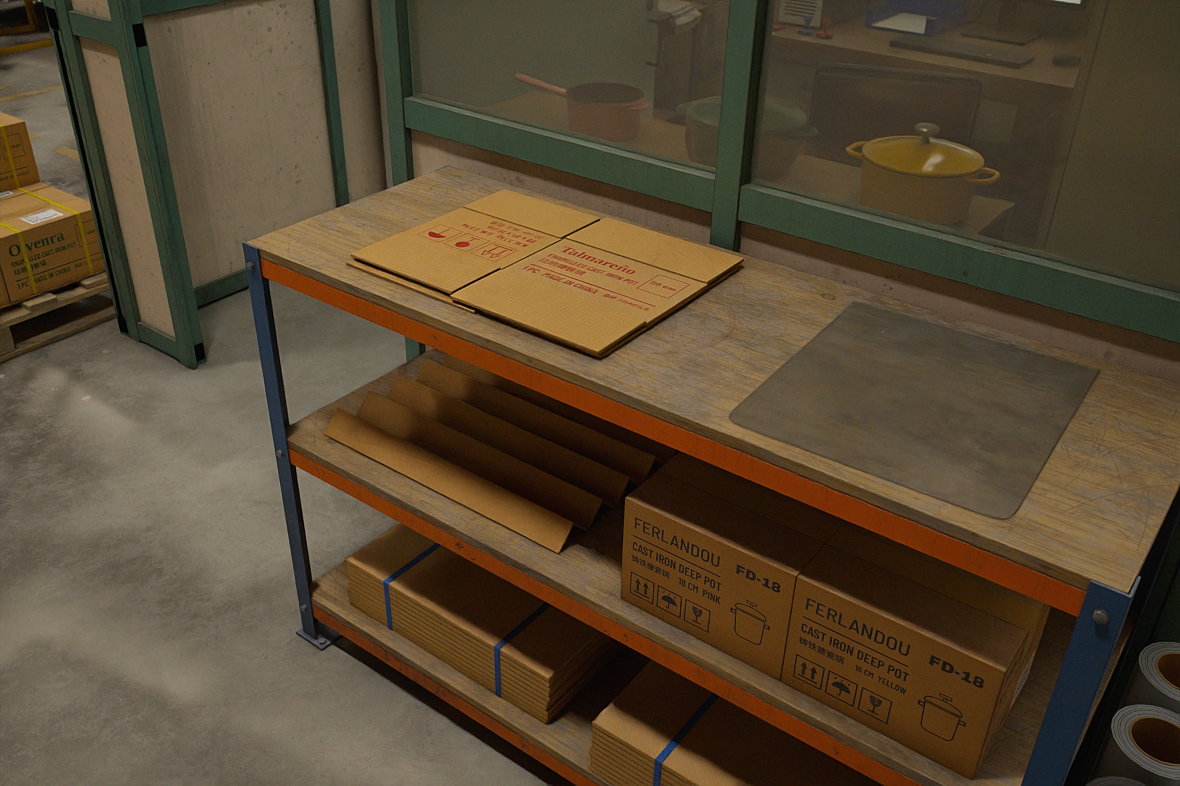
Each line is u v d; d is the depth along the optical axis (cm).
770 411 136.3
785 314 159.6
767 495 152.8
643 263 170.7
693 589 150.9
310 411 297.5
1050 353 150.9
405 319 160.9
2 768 193.3
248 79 337.2
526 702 189.8
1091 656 113.1
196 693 209.3
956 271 160.4
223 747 198.3
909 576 138.4
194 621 226.3
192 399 301.7
